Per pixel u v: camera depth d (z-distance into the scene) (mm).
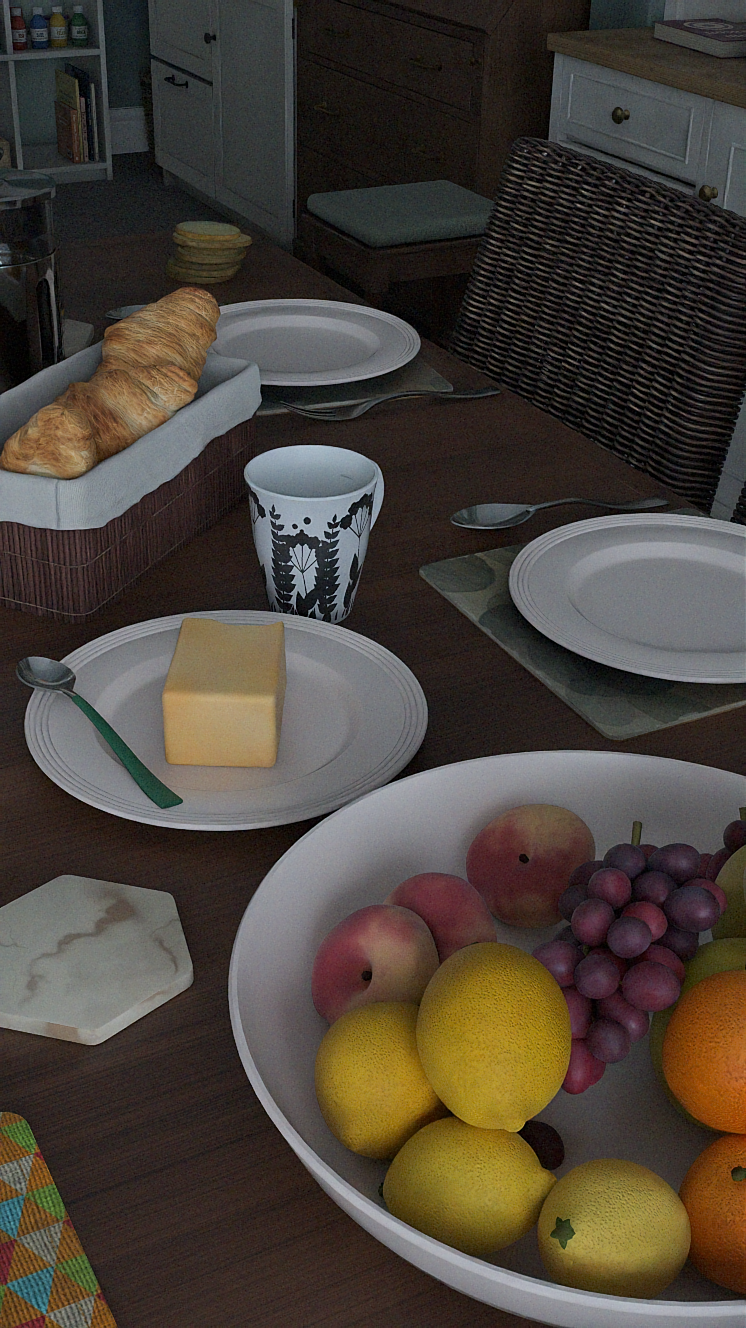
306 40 3873
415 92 3463
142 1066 685
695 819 777
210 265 1656
